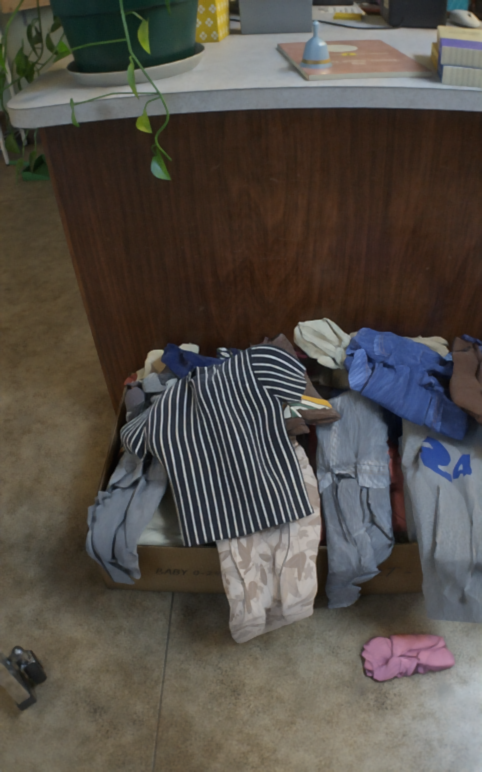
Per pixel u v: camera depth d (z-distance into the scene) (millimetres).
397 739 993
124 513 1131
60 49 868
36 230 2554
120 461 1259
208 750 1005
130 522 1094
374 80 926
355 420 1144
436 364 1167
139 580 1232
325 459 1121
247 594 1053
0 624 1211
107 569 1168
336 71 937
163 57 980
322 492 1114
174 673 1124
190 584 1228
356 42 1122
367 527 1088
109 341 1466
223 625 1198
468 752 956
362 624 1177
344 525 1088
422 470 1067
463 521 1008
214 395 1145
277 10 1230
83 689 1102
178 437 1128
